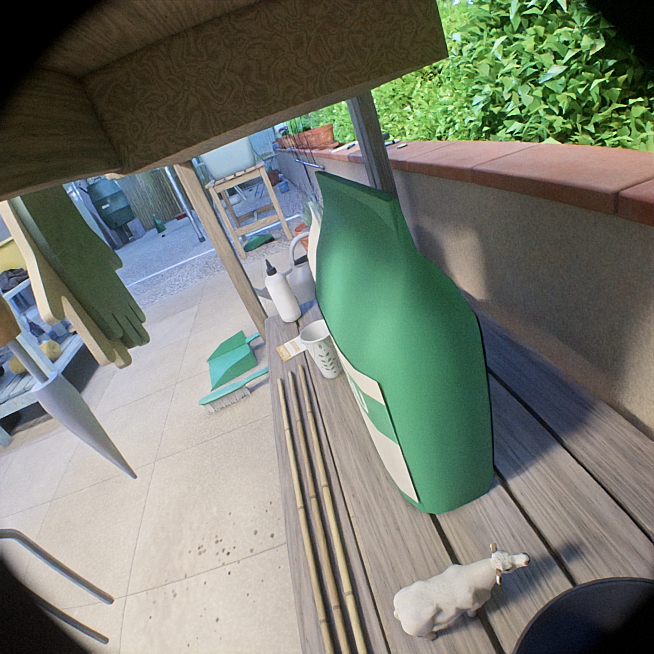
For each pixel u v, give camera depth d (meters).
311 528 0.489
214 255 2.936
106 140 0.394
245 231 2.469
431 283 0.280
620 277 0.445
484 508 0.436
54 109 0.287
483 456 0.402
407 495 0.467
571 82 0.835
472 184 0.713
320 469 0.559
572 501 0.403
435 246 1.037
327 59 0.422
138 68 0.378
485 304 0.877
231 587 0.638
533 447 0.482
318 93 0.439
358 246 0.348
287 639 0.535
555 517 0.395
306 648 0.361
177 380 1.380
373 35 0.419
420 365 0.307
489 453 0.419
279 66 0.414
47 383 0.240
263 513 0.762
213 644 0.554
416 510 0.464
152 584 0.683
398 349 0.300
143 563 0.733
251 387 1.179
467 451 0.382
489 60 1.113
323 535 0.467
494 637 0.453
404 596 0.310
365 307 0.316
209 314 1.856
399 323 0.288
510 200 0.615
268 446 0.929
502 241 0.695
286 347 0.916
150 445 1.088
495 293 0.806
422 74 1.816
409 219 1.155
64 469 1.118
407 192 1.076
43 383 0.242
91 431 0.267
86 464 1.105
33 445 1.319
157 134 0.418
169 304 2.233
